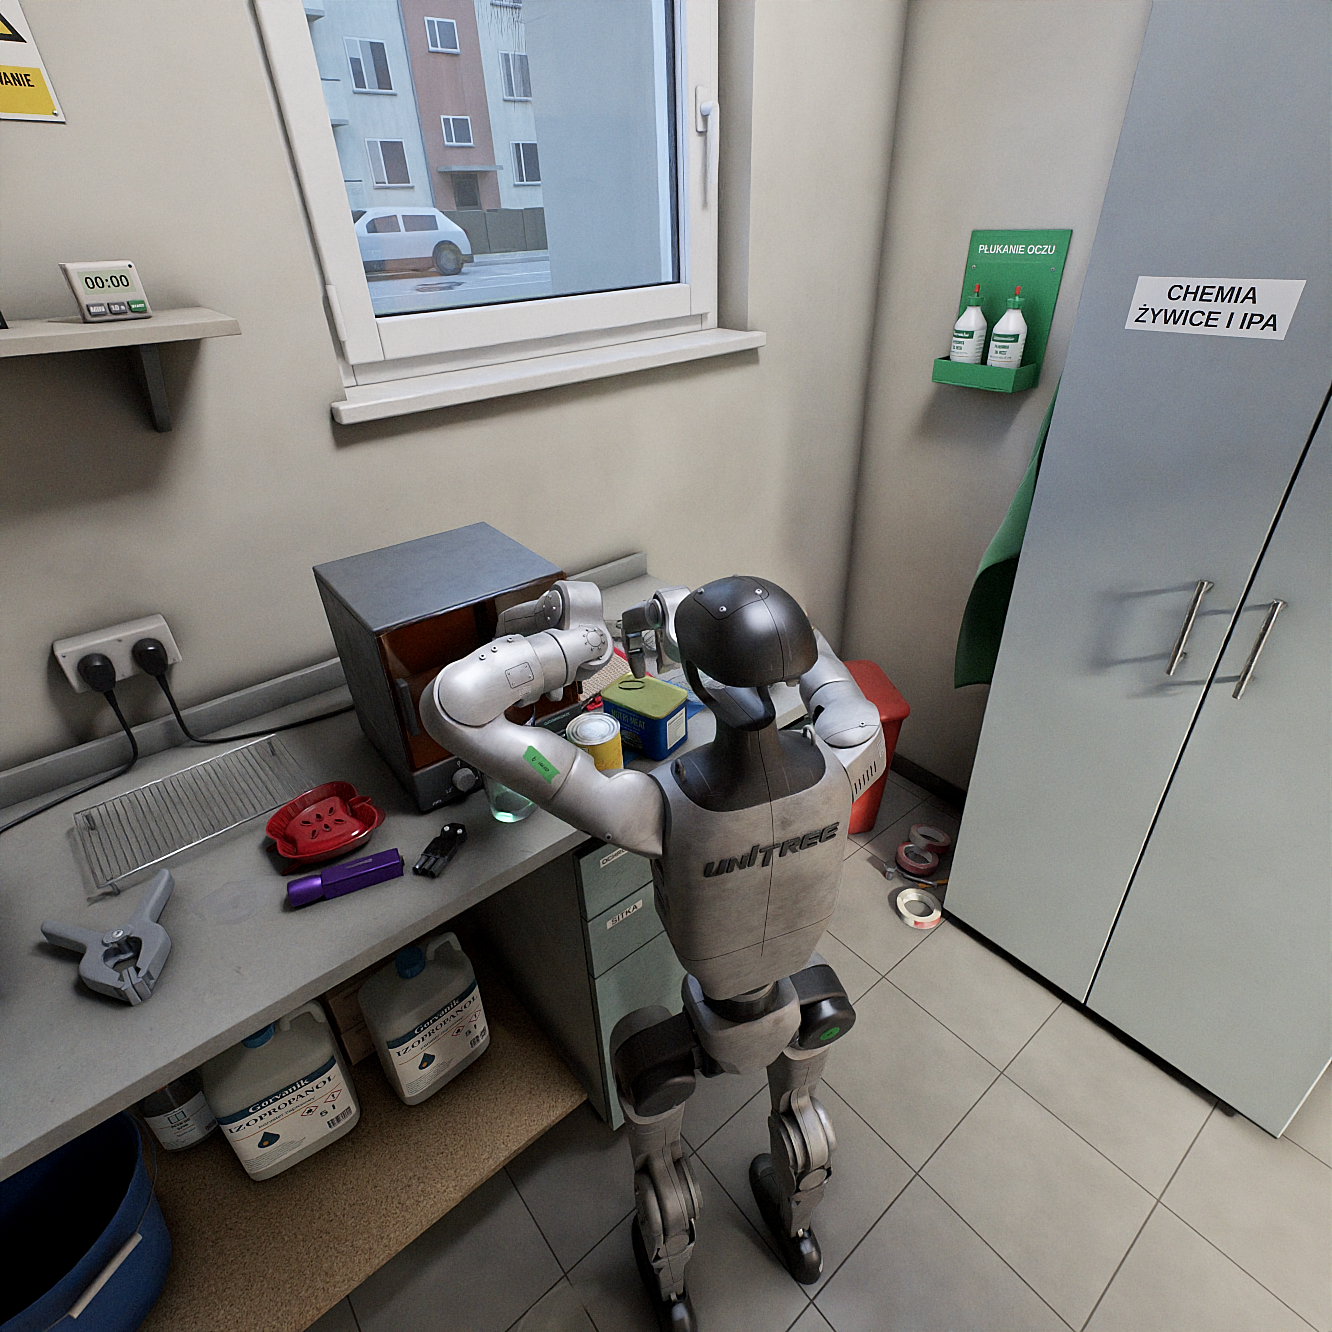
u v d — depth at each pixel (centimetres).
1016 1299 132.6
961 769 227.4
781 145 159.4
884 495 213.9
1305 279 101.4
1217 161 104.0
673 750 118.7
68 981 88.1
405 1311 133.8
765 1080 164.4
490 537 118.0
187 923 94.3
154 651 115.0
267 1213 130.1
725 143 159.6
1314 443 106.3
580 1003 134.8
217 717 127.5
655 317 164.2
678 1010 146.0
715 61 153.5
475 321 140.2
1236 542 117.0
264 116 105.2
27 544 106.5
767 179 160.4
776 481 197.7
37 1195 122.9
